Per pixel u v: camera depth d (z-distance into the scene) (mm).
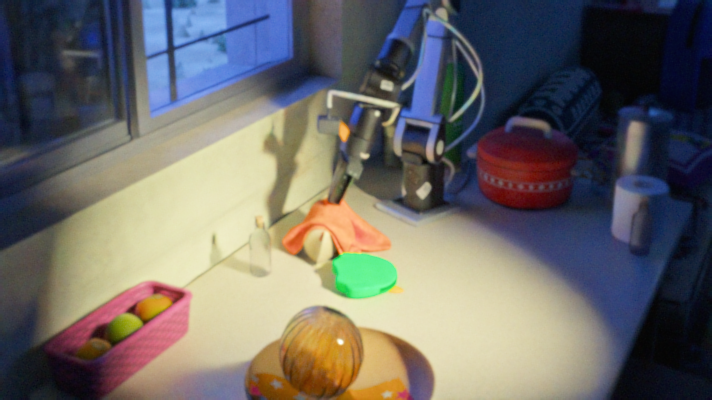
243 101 1902
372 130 1716
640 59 4003
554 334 1495
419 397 1252
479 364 1413
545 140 1969
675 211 1959
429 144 1862
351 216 1775
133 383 1361
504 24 3082
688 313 2303
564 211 1955
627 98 3736
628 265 1724
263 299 1597
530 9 3320
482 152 1981
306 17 2077
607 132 3353
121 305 1464
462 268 1709
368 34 2181
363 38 2161
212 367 1401
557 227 1880
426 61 1878
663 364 2331
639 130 1856
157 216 1569
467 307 1575
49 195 1452
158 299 1461
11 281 1296
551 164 1916
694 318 2394
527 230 1866
